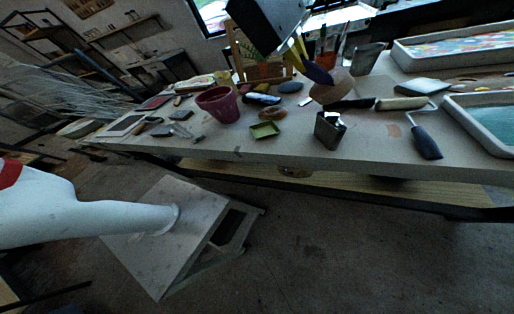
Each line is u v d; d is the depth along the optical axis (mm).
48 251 1093
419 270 620
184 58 2246
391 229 738
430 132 302
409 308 558
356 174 799
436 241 672
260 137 385
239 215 680
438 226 707
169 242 383
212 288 730
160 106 799
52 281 929
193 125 556
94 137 692
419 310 550
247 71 674
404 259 653
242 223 731
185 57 2260
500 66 402
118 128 686
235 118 494
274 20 186
